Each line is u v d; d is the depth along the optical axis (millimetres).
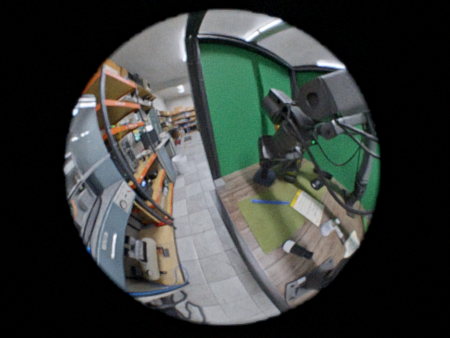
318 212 163
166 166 1310
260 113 323
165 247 542
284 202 244
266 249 148
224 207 295
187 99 4609
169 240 620
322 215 148
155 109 2434
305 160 422
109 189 259
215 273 410
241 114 298
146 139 1144
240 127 327
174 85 2033
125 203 299
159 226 785
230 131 321
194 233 797
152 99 1873
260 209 257
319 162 332
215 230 819
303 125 94
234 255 562
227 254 580
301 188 275
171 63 939
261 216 236
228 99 250
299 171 356
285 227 182
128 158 591
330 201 165
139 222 743
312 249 83
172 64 1000
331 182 226
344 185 155
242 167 447
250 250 159
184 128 5281
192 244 683
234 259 526
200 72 143
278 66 191
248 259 139
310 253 56
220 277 370
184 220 941
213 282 322
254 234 194
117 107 298
